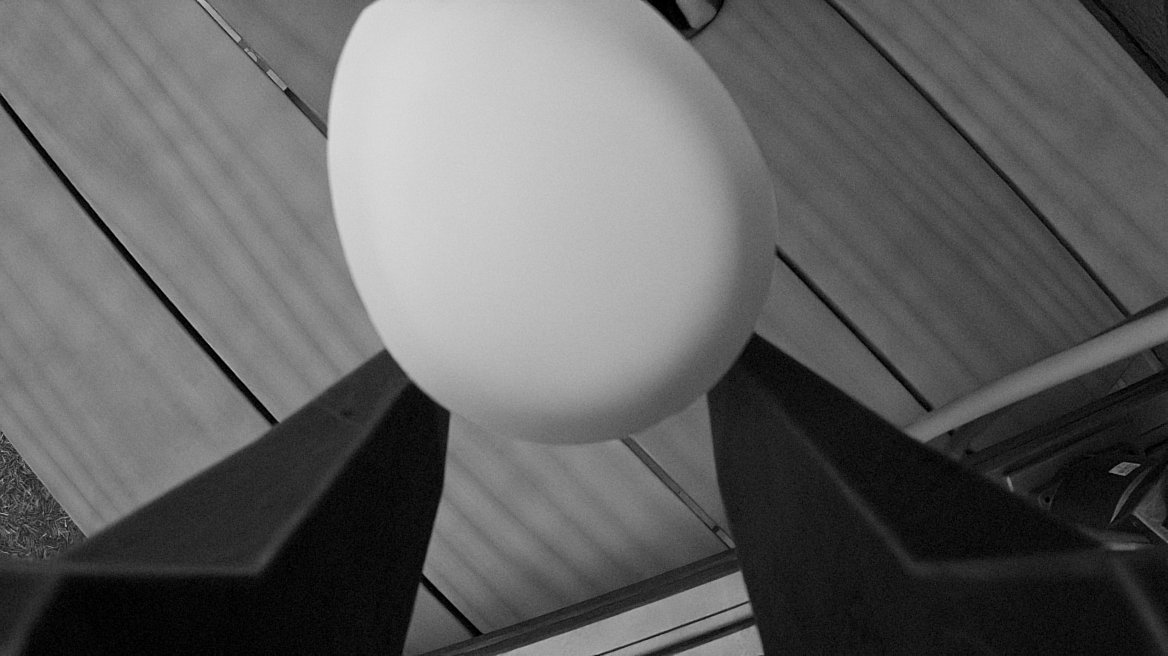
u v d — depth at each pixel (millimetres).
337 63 415
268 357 403
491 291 75
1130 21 428
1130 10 422
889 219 414
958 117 419
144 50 414
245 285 405
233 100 412
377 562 83
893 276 412
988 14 424
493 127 73
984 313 412
